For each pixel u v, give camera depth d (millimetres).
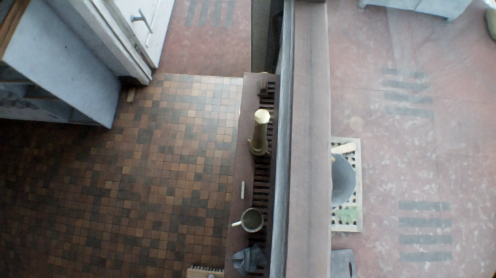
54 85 1141
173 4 2011
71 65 1247
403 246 1433
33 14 942
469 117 1669
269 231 801
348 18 1934
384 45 1855
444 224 1459
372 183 1552
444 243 1424
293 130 558
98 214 1527
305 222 501
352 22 1922
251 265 759
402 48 1846
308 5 663
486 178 1533
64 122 1635
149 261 1443
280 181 578
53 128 1709
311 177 527
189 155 1630
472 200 1495
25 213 1529
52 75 1120
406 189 1534
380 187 1543
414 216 1483
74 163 1629
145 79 1730
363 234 1463
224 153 1629
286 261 480
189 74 1808
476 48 1852
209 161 1616
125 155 1639
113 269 1428
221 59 1839
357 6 1972
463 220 1460
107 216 1523
